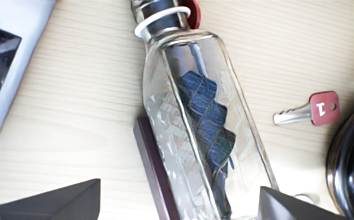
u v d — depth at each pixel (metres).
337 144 0.393
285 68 0.391
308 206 0.138
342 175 0.384
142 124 0.344
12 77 0.300
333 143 0.403
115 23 0.351
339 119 0.408
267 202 0.151
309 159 0.404
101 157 0.357
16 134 0.339
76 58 0.346
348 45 0.405
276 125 0.393
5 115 0.308
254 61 0.383
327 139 0.407
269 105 0.390
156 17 0.319
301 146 0.401
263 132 0.390
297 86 0.395
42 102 0.342
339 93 0.406
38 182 0.346
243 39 0.379
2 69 0.297
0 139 0.337
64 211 0.128
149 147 0.338
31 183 0.345
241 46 0.379
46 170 0.347
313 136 0.403
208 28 0.371
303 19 0.392
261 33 0.383
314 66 0.398
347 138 0.384
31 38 0.297
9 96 0.303
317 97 0.398
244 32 0.379
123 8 0.352
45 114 0.343
